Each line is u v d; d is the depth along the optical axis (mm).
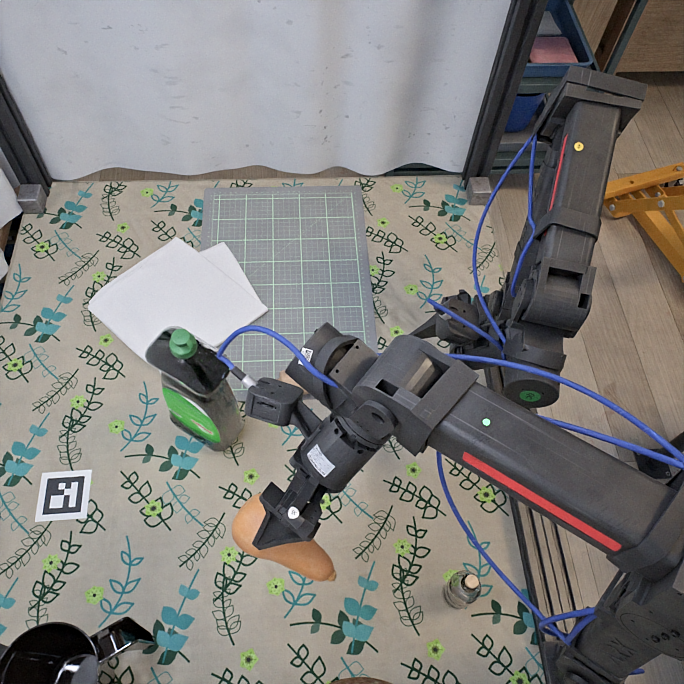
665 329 2084
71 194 1185
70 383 985
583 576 1676
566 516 448
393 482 919
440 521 891
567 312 692
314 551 646
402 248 1141
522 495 467
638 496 428
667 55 2489
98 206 1172
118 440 940
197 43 990
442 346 1038
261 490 907
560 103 726
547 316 700
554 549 846
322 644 807
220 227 1151
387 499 905
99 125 1137
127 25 963
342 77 1066
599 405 1934
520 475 447
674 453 455
